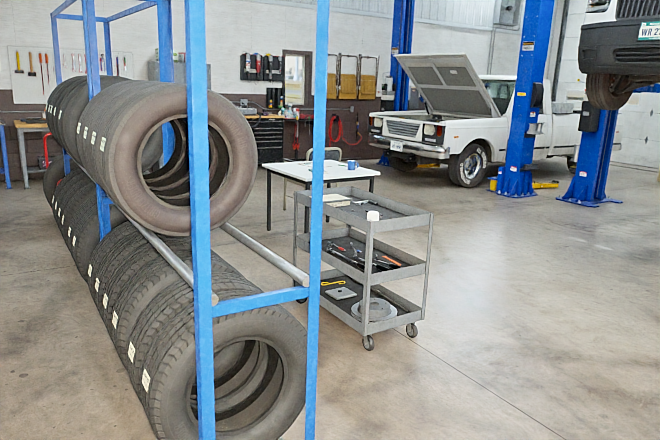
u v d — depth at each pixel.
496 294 4.276
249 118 9.063
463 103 9.095
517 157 8.047
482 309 3.979
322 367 3.089
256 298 1.804
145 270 2.498
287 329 2.131
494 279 4.607
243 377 2.625
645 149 11.935
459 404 2.783
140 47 8.350
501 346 3.423
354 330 3.564
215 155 2.686
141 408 2.641
